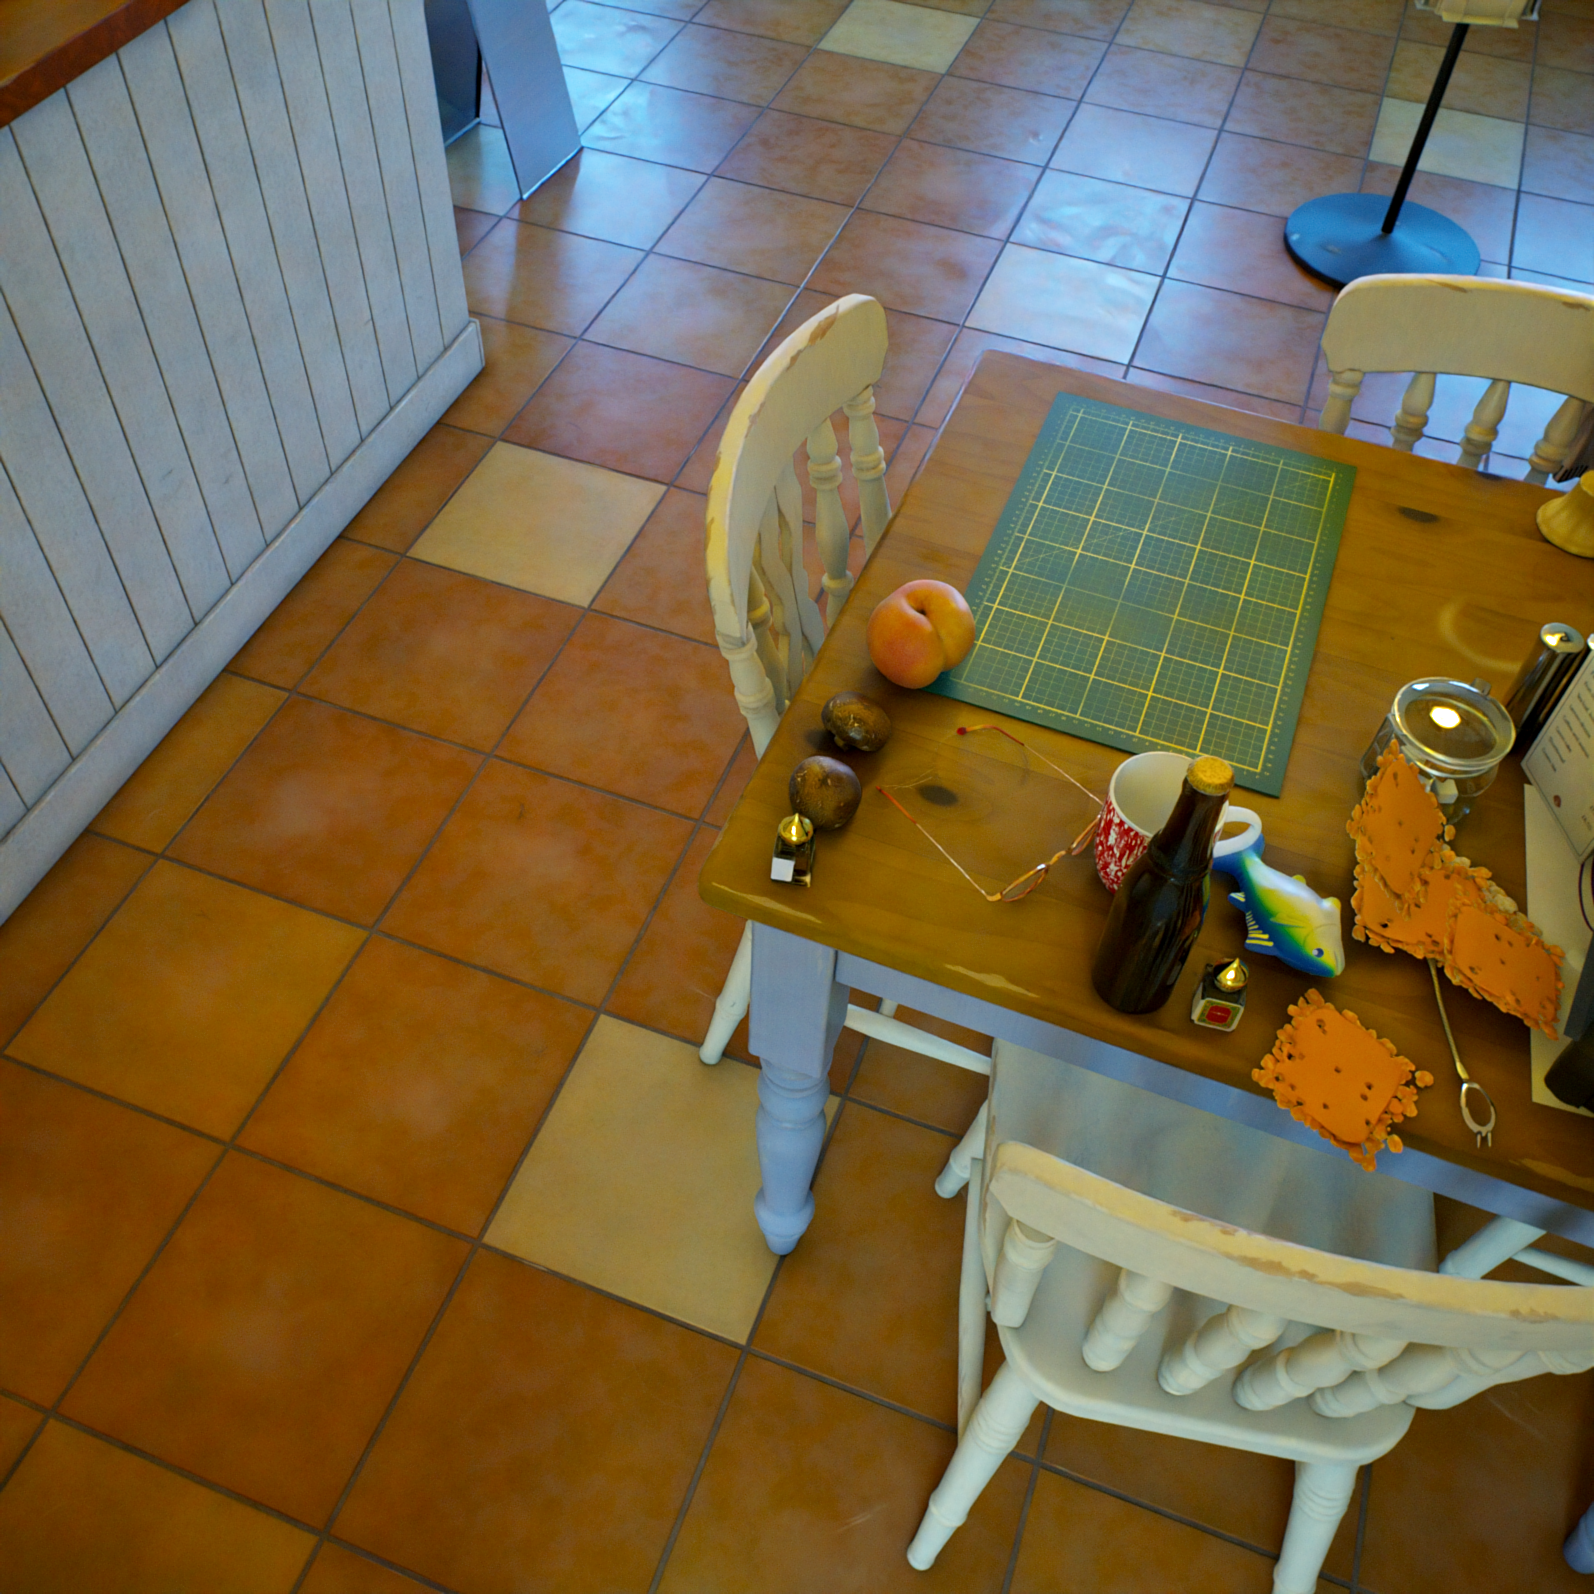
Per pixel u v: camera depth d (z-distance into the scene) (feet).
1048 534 4.545
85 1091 6.026
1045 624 4.296
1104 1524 5.112
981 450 4.808
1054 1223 3.044
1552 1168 3.283
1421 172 11.054
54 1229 5.655
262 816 6.931
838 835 3.799
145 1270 5.571
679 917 6.645
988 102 11.534
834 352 4.743
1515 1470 5.265
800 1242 5.713
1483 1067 3.430
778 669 4.687
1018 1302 3.785
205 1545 4.986
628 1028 6.280
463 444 8.701
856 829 3.813
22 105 5.171
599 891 6.720
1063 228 10.406
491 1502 5.097
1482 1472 5.258
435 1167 5.860
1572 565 4.541
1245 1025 3.481
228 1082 6.065
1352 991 3.549
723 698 7.491
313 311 7.404
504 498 8.408
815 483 4.974
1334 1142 3.279
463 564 8.054
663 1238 5.706
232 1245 5.637
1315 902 3.520
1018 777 3.939
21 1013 6.237
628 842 6.900
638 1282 5.595
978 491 4.677
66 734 6.591
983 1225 4.236
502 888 6.714
